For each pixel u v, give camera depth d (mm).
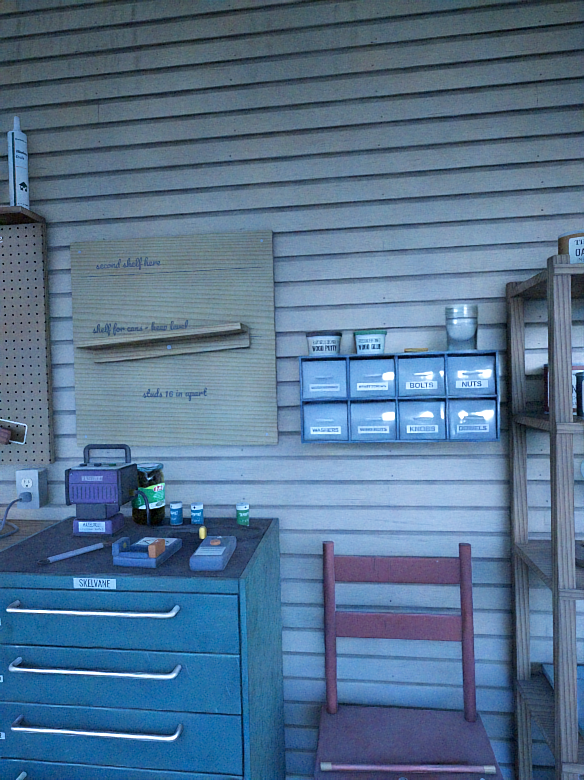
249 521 1397
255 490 1475
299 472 1455
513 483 1340
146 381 1487
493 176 1372
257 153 1449
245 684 1000
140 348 1468
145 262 1479
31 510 1567
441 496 1406
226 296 1451
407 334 1411
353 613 1310
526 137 1361
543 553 1261
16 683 1064
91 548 1179
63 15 1519
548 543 1334
